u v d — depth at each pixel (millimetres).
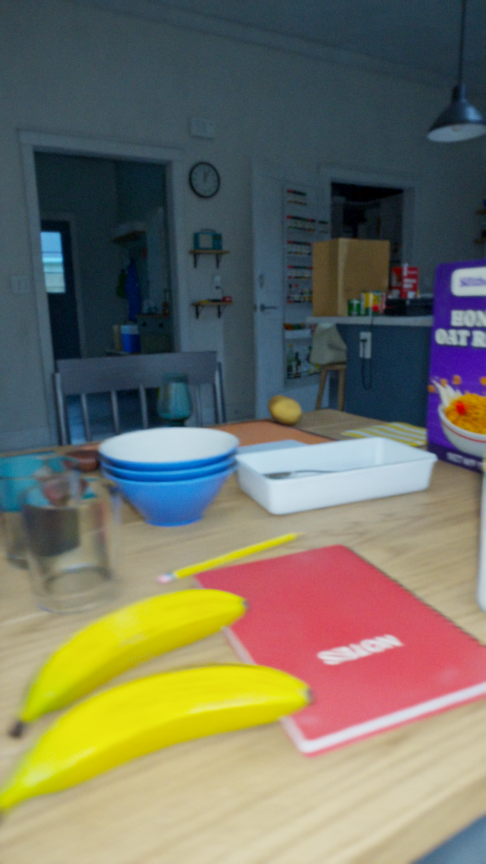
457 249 5889
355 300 2621
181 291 4449
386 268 2818
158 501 588
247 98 4449
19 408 4020
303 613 421
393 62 4991
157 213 5911
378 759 300
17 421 4029
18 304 3894
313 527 611
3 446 3999
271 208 4360
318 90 4748
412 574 502
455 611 441
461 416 801
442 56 4913
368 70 4957
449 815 283
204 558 543
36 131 3743
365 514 645
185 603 394
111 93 3947
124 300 7588
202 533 602
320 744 306
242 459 738
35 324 3972
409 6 4061
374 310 2529
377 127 5113
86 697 354
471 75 5348
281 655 371
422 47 4728
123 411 5415
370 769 294
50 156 6827
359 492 677
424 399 2315
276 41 4446
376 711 319
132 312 7028
